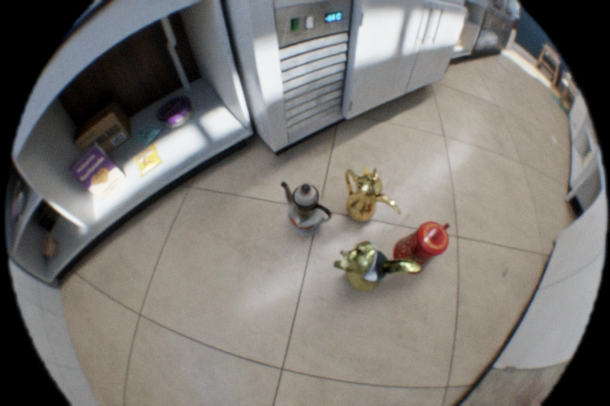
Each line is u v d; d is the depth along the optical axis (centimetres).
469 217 88.1
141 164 87.5
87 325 68.0
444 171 99.1
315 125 94.9
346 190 94.9
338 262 68.3
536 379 26.2
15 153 21.4
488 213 88.7
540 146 111.6
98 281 77.7
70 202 62.8
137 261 82.4
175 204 94.1
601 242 23.7
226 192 95.9
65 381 35.5
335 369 65.5
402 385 61.5
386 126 112.1
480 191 94.0
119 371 61.0
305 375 64.9
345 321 72.6
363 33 61.9
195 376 63.8
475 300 72.5
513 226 85.2
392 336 69.5
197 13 60.3
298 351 68.5
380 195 72.6
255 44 51.6
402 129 111.2
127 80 90.5
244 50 58.2
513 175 98.6
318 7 50.6
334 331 71.2
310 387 63.0
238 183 97.8
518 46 231.1
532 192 93.7
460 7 67.3
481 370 59.8
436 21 71.3
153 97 109.8
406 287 76.7
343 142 106.9
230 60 64.1
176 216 91.7
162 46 89.6
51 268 67.0
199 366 65.5
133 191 83.8
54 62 19.9
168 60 98.6
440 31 78.4
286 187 73.7
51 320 54.3
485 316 69.2
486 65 162.2
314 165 101.0
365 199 76.7
